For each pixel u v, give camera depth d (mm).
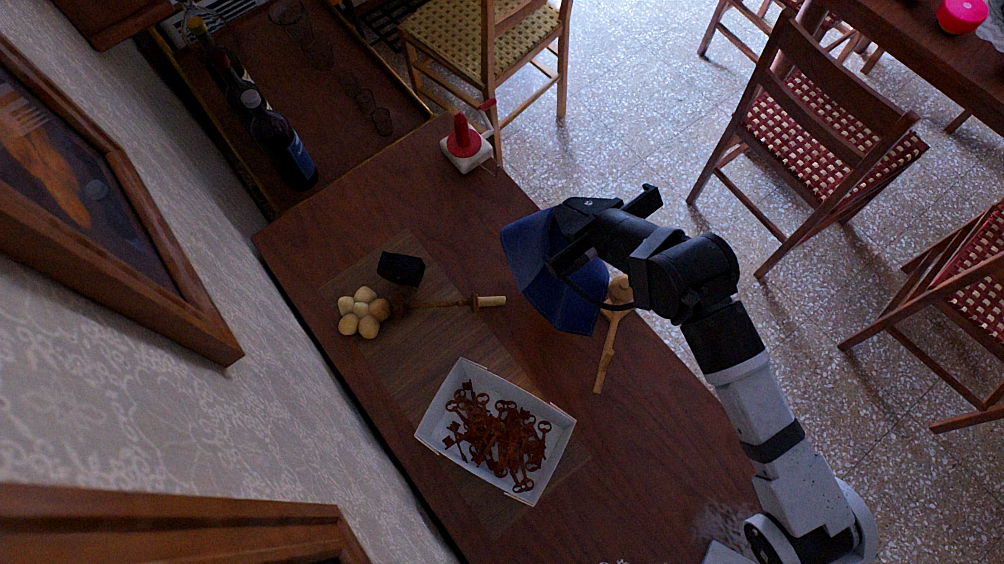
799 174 1538
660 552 835
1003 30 1319
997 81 1262
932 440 1687
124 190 474
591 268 902
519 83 2279
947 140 2104
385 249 1047
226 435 356
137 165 637
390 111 1398
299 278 1032
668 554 834
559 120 2200
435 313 995
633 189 2067
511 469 869
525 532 853
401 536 615
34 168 328
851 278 1901
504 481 880
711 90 2231
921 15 1347
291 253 1053
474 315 990
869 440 1695
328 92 1430
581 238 609
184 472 275
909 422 1710
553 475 882
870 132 1584
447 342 973
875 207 2003
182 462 280
